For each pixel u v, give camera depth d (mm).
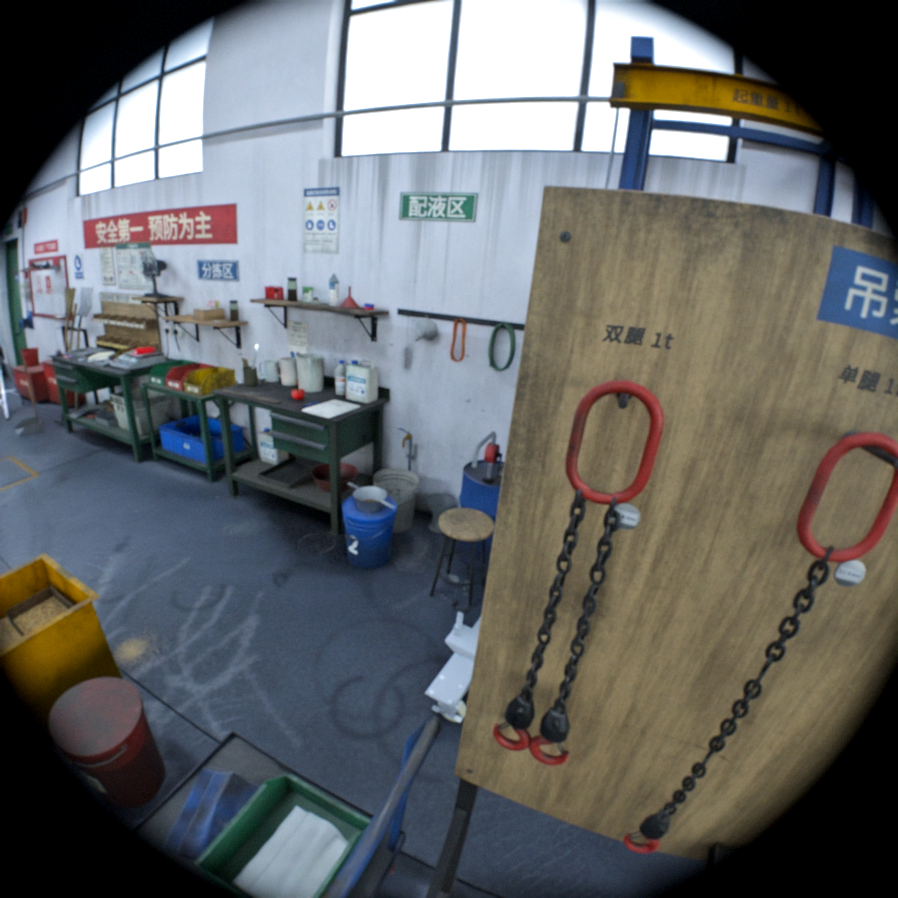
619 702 591
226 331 3431
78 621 1403
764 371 396
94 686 1232
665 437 455
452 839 833
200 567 2400
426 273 2604
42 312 4666
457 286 2555
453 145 2423
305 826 1084
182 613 2060
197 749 1442
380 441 3074
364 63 2440
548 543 554
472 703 713
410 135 2497
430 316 2679
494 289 2474
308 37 2365
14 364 5635
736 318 391
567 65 2043
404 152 2523
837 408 377
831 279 345
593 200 408
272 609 2168
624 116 2034
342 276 2841
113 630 1887
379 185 2534
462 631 1859
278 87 2561
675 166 1914
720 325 399
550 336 470
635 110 1384
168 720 1527
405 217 2535
